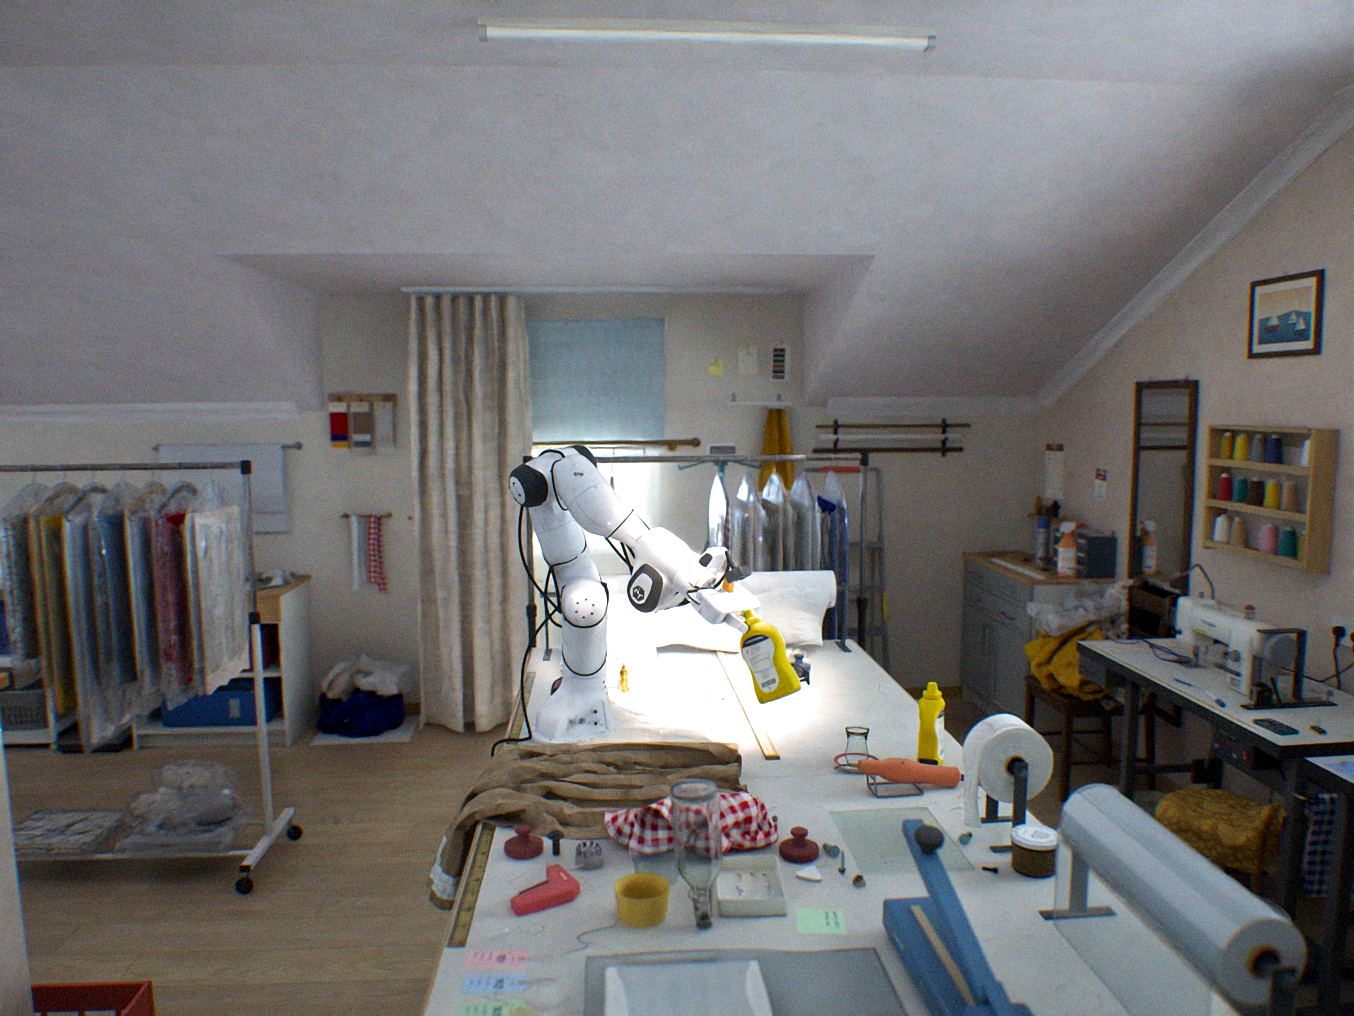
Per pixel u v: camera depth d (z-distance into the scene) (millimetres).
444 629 5016
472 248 3718
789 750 2279
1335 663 3163
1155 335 4257
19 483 5068
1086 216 3652
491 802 1909
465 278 4512
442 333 4858
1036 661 4292
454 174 3276
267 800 3555
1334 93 2999
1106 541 4617
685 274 4446
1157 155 3302
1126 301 4311
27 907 3256
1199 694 3121
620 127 3081
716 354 5288
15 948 1892
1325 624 3240
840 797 2004
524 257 3879
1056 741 4690
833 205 3536
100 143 3028
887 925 1463
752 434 5352
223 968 2917
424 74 2817
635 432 5274
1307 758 2543
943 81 2926
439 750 4808
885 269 3983
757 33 2499
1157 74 2871
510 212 3502
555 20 2453
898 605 5526
